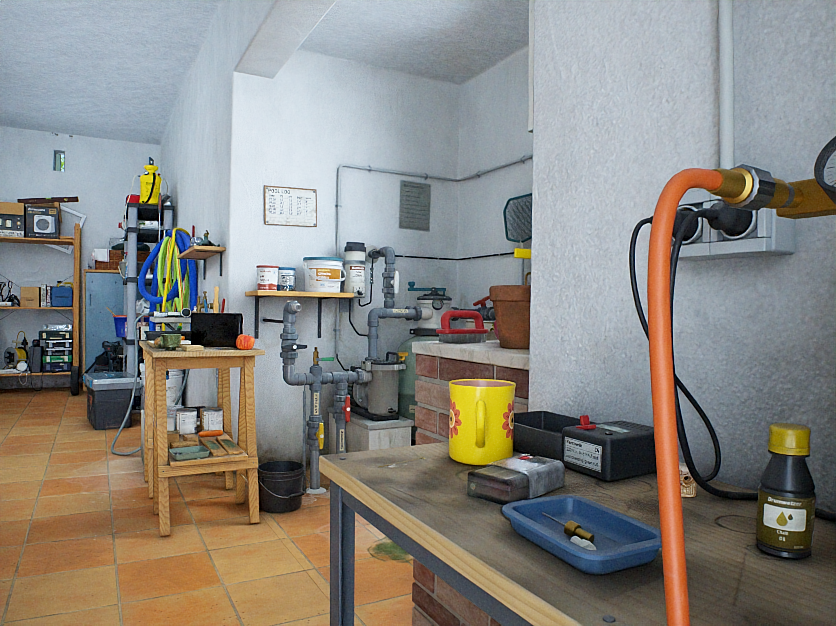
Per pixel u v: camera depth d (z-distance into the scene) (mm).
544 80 989
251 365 2628
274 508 2687
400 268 3817
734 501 610
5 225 5872
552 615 387
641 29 810
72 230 6560
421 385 1540
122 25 3929
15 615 1697
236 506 2762
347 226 3638
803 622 363
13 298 6065
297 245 3487
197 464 2442
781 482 464
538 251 1004
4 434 4096
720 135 673
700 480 598
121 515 2588
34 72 4718
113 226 6766
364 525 2562
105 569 2043
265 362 3413
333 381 3044
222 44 3594
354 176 3652
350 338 3662
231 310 3315
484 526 538
